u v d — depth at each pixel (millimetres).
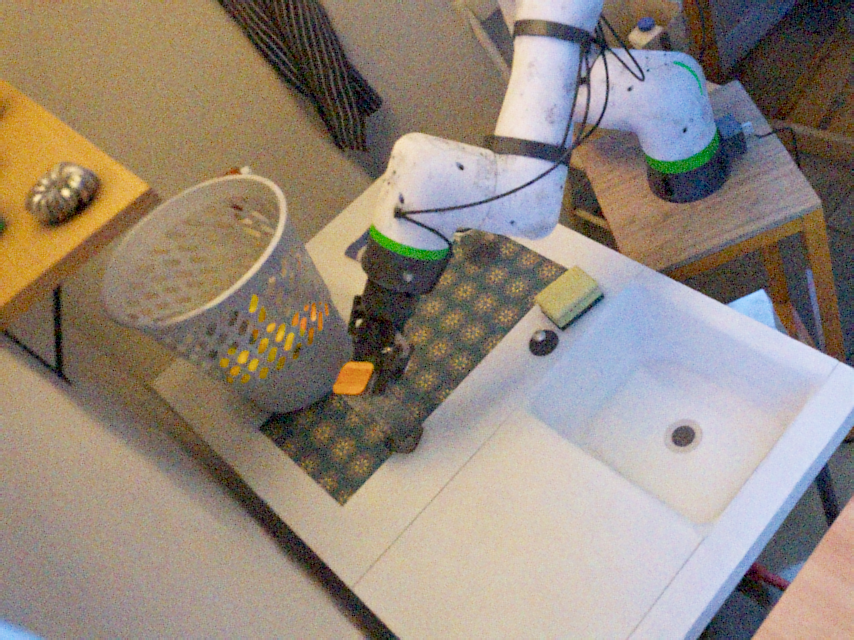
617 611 1132
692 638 1113
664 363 1497
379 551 1276
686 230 1602
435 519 1284
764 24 3182
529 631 1146
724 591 1131
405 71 2194
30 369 903
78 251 904
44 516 487
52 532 473
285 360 1382
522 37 1200
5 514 436
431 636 1176
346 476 1371
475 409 1387
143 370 1989
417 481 1333
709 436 1390
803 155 2796
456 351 1469
